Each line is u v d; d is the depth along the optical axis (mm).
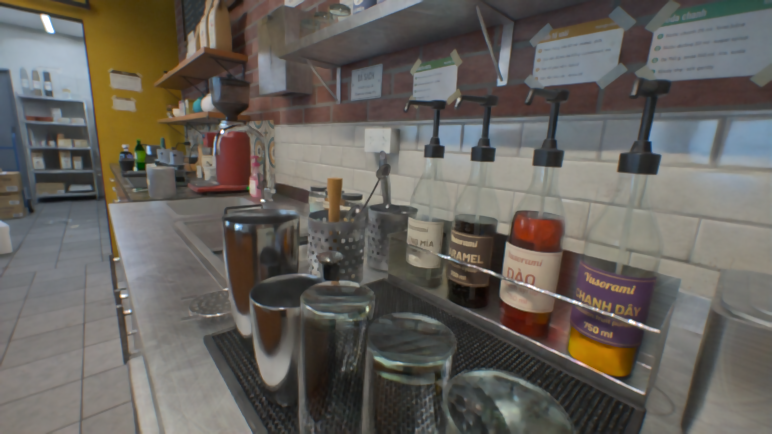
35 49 5028
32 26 4884
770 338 256
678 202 516
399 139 970
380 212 665
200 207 1364
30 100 5089
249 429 297
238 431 294
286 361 291
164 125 3061
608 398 345
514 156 712
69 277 2577
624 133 560
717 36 466
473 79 767
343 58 1047
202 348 407
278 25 1231
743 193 463
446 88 824
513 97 699
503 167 732
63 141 5142
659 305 389
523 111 686
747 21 444
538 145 670
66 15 2514
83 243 3374
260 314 284
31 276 2564
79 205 5085
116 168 2410
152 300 519
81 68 5403
